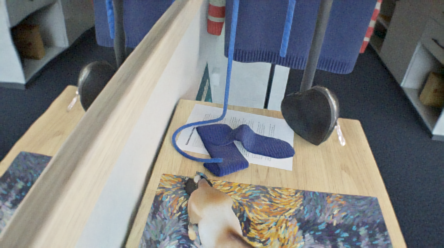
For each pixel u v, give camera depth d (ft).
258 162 2.068
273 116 2.506
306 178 1.988
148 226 1.598
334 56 3.349
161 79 2.025
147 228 1.587
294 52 3.318
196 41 3.343
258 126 2.381
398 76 8.365
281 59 3.402
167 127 2.402
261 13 3.136
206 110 2.487
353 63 3.433
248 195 1.833
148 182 1.994
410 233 4.724
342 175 2.035
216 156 2.035
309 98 2.118
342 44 3.255
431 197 5.394
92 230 1.162
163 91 2.125
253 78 6.179
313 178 1.992
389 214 1.792
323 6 2.105
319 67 3.464
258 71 6.083
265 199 1.817
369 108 7.698
